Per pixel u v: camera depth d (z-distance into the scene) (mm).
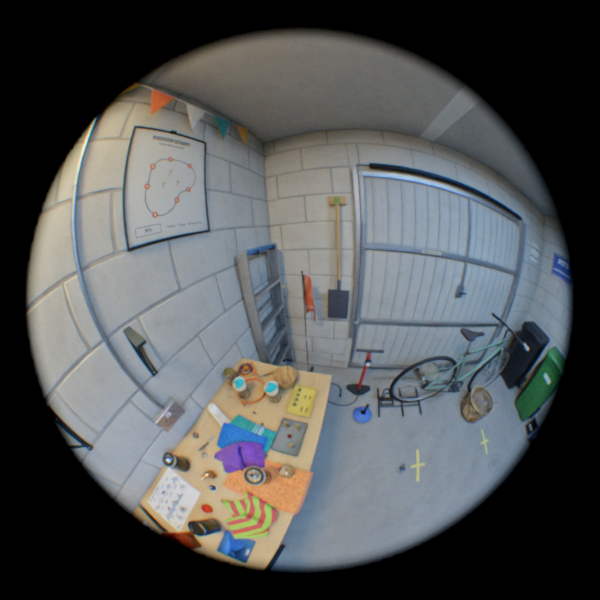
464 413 664
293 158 910
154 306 409
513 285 584
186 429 448
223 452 377
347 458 766
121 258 260
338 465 721
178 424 416
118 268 254
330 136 745
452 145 366
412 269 1074
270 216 1189
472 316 989
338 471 671
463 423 597
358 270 1164
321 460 783
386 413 1074
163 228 396
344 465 712
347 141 736
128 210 234
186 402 499
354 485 527
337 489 522
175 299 503
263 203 1081
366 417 1062
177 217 444
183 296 542
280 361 1362
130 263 297
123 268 273
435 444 590
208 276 678
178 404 422
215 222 664
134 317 326
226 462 339
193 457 332
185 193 442
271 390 627
